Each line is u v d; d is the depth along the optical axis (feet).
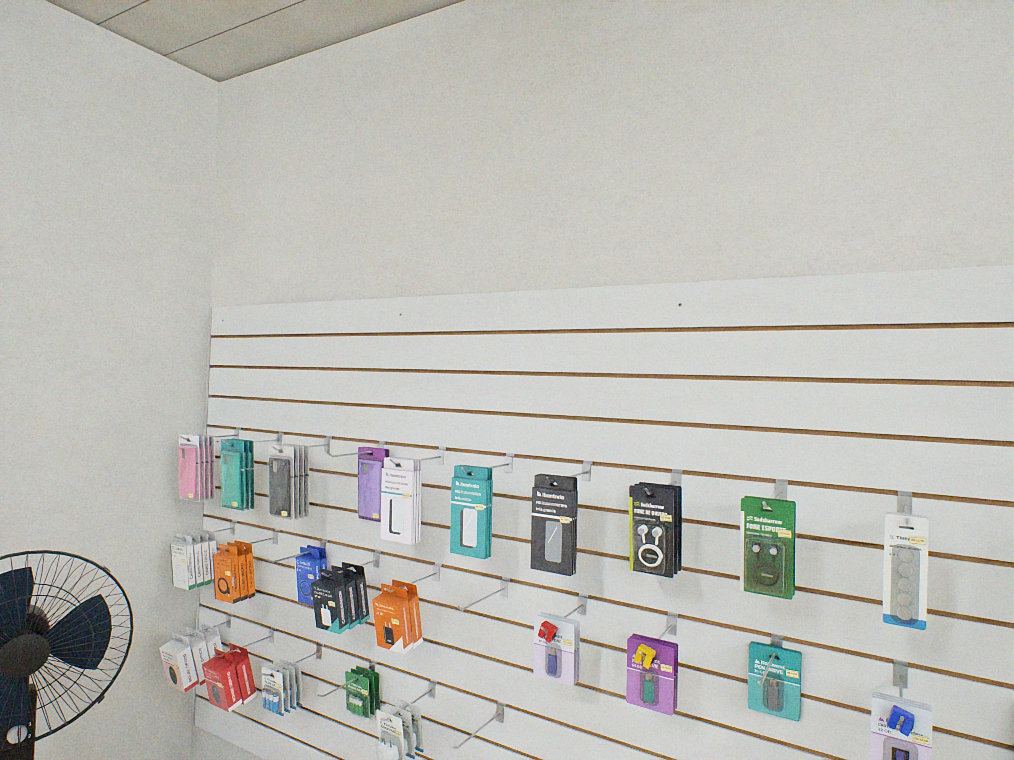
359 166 6.175
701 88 4.527
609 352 4.753
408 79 5.897
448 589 5.421
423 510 5.581
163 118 6.781
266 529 6.660
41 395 5.865
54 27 5.890
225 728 6.826
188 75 7.009
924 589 3.271
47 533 5.932
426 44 5.802
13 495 5.695
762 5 4.336
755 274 4.304
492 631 5.189
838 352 3.985
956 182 3.753
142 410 6.659
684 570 4.466
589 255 4.924
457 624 5.364
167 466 6.903
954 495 3.662
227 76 7.170
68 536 6.084
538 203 5.165
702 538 4.369
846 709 3.906
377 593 5.816
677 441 4.476
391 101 5.994
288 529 6.432
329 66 6.426
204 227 7.211
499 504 5.193
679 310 4.498
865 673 3.858
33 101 5.760
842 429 3.961
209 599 7.030
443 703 5.411
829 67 4.115
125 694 6.573
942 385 3.743
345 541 6.035
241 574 6.038
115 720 6.494
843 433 3.995
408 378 5.712
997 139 3.661
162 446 6.850
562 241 5.045
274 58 6.730
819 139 4.131
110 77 6.317
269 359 6.655
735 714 4.226
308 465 5.797
